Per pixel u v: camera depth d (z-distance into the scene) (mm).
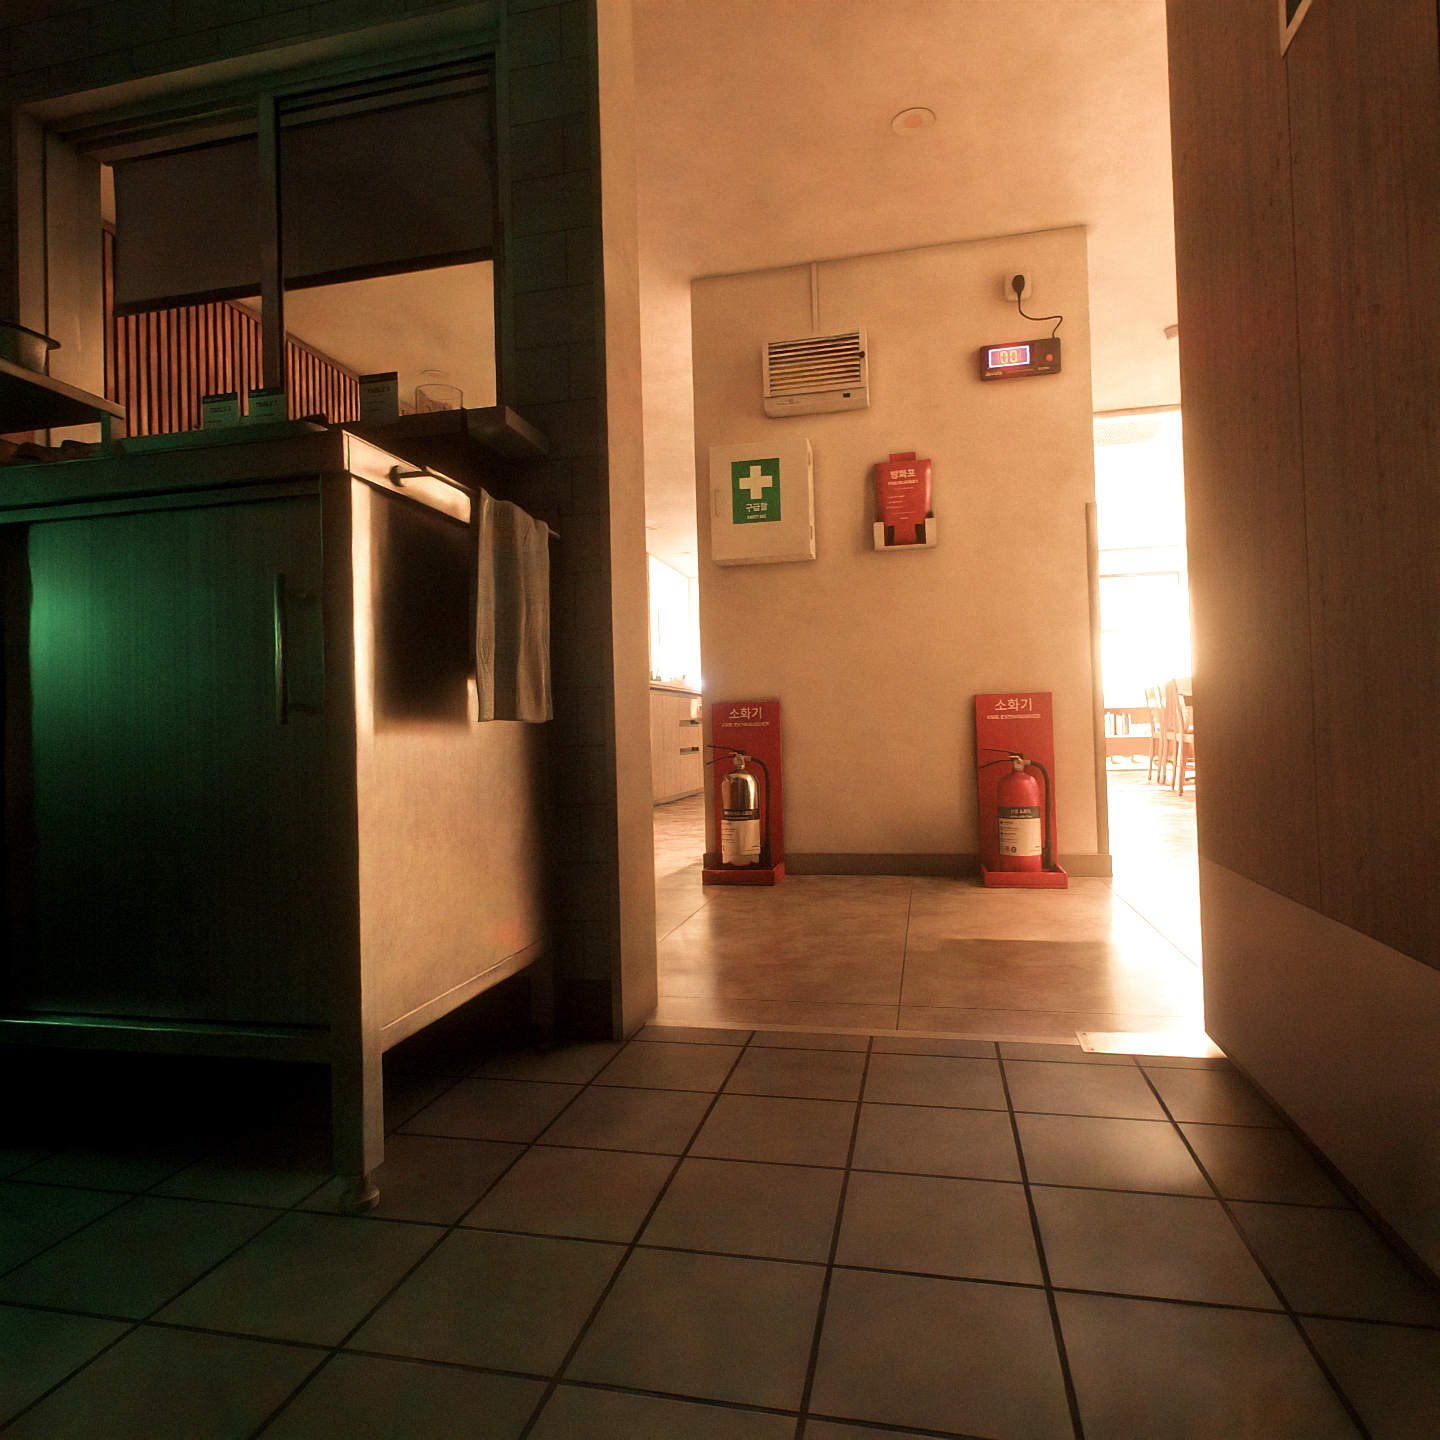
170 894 1117
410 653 1150
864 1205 1009
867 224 3088
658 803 6613
